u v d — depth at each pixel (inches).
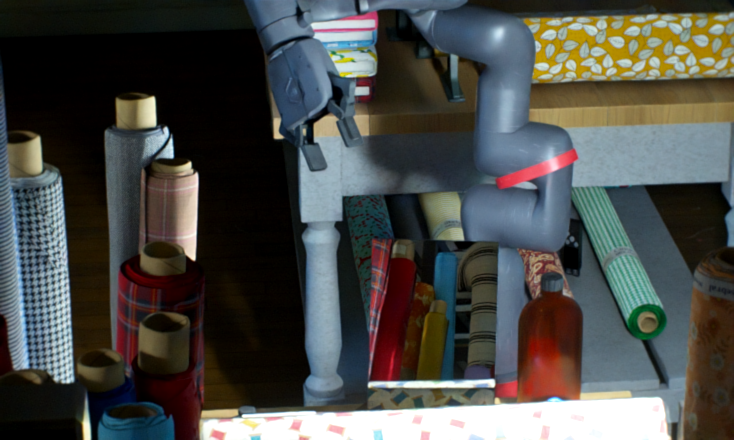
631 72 163.48
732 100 161.37
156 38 293.06
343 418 105.43
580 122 160.54
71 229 230.58
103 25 294.56
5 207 79.04
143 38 293.13
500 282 135.40
